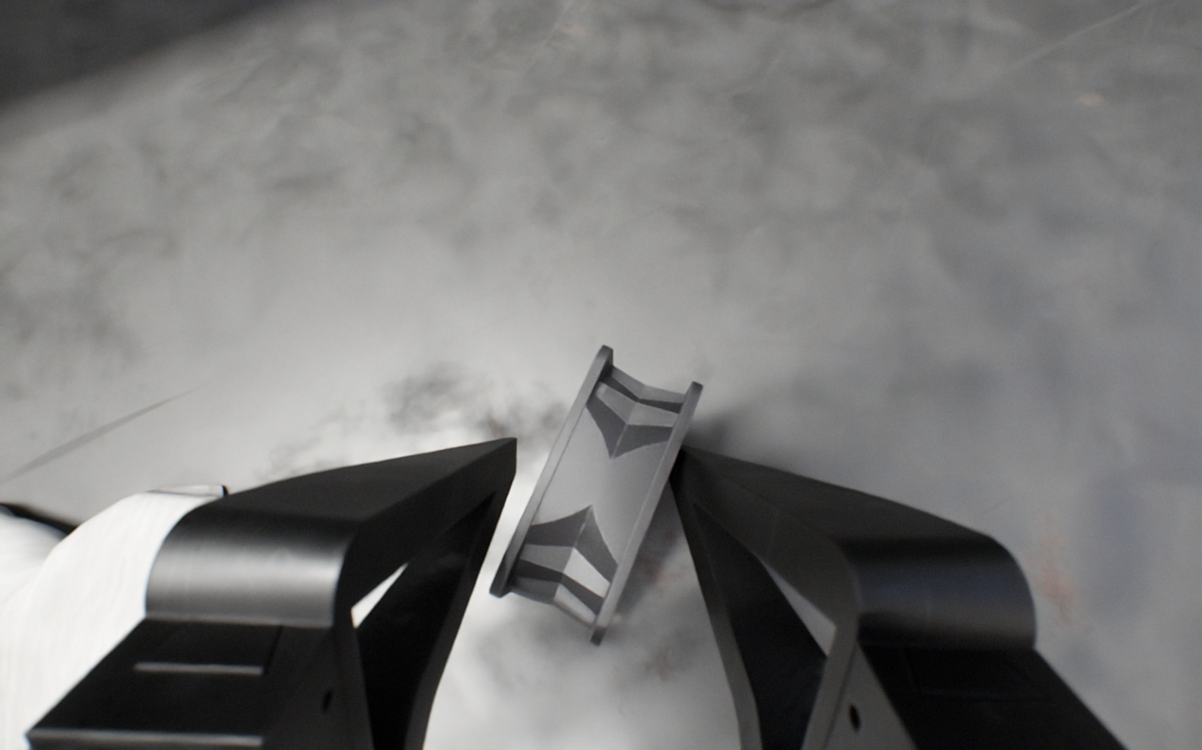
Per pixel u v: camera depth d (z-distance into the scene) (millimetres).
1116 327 181
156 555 54
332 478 75
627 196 200
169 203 203
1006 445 170
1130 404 173
